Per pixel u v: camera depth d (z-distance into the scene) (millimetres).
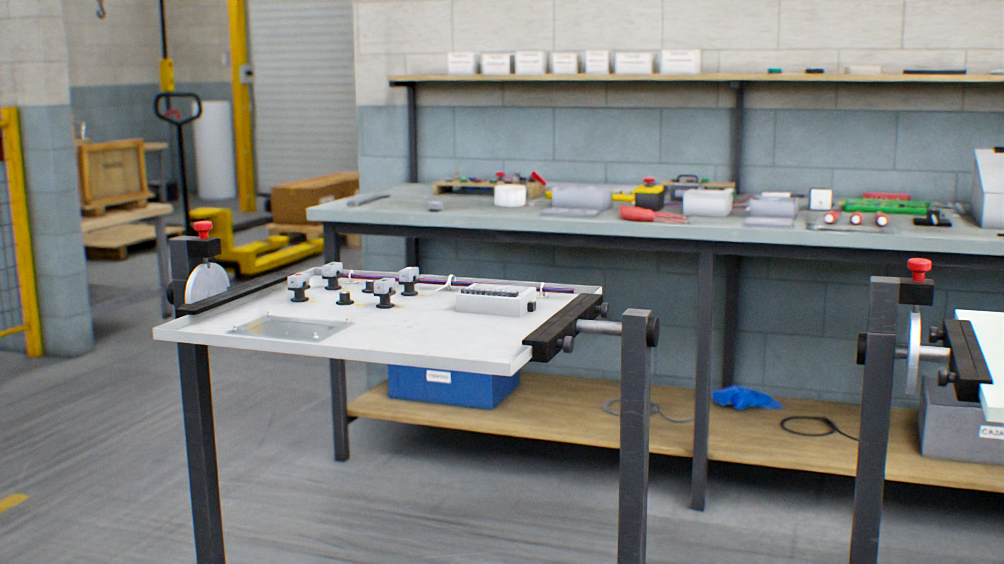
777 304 3560
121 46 10114
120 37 10090
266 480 3337
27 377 4461
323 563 2775
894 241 2673
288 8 10061
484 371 1381
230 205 9952
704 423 3014
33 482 3320
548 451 3570
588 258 3766
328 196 7825
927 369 3428
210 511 1907
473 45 3749
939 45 3208
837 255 2789
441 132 3865
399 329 1606
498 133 3787
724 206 2995
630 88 3582
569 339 1472
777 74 3203
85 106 9698
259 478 3353
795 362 3580
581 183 3716
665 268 3673
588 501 3158
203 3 10472
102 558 2801
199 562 1936
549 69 3594
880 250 2747
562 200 3170
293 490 3257
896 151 3320
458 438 3703
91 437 3725
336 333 1586
